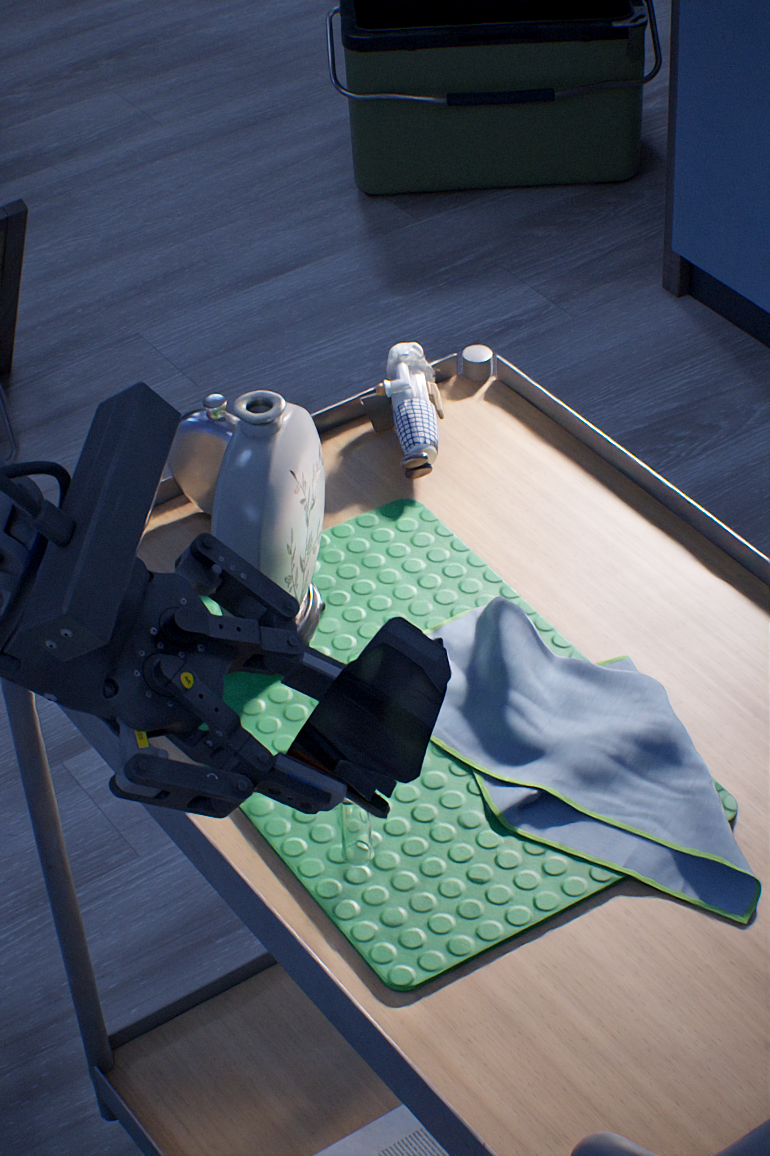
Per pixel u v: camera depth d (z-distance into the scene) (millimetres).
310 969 1325
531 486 1695
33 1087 2234
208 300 3390
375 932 1347
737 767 1453
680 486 2988
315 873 1386
